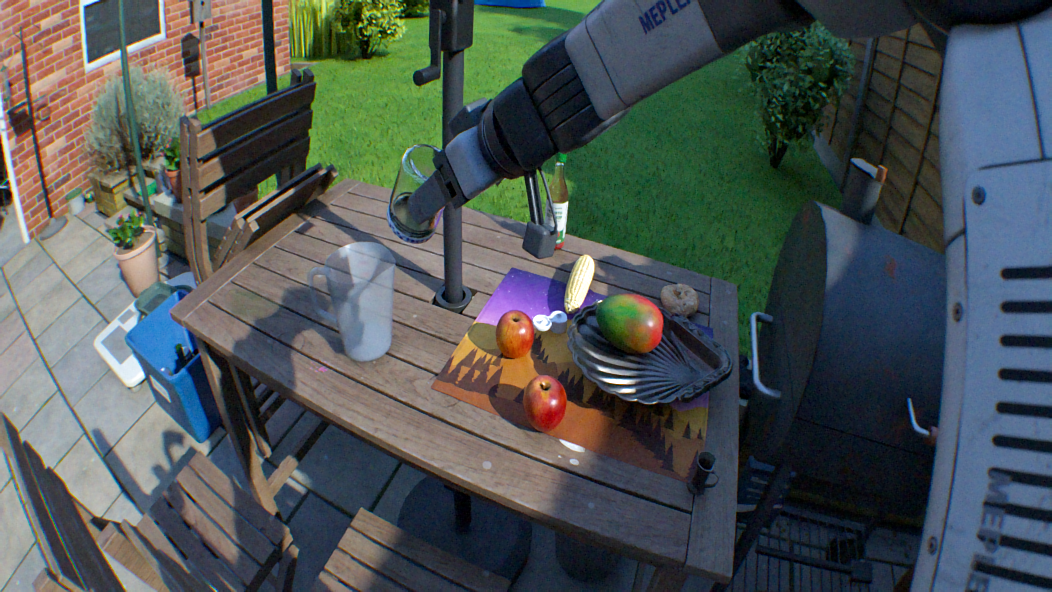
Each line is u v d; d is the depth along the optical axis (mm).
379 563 808
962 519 82
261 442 1371
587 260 1037
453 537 1287
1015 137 72
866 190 689
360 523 865
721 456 715
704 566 570
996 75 75
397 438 693
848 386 623
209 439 1464
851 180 713
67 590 298
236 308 877
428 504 1367
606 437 733
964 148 88
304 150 1319
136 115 2430
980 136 82
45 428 1234
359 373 786
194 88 3971
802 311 740
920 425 592
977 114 83
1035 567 57
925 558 92
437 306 964
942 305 594
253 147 1088
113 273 2151
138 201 2491
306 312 893
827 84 2433
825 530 1416
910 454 612
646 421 764
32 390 1344
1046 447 61
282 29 4991
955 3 81
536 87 360
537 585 1270
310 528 1301
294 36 5521
